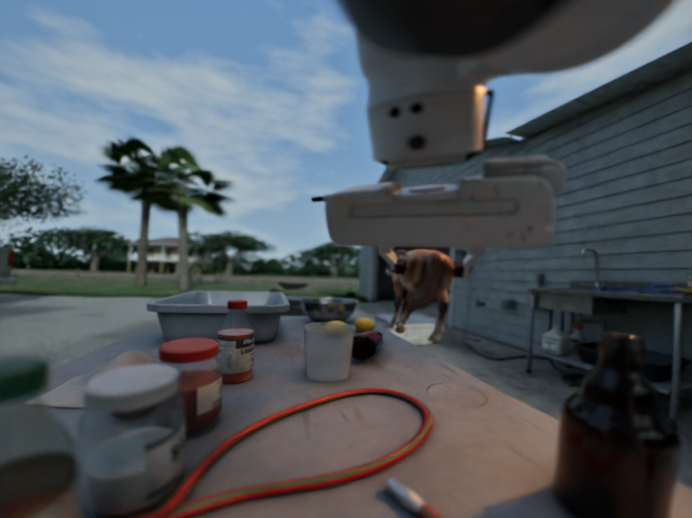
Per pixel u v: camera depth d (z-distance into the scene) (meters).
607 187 1.912
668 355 1.430
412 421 0.305
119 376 0.186
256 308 0.603
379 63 0.158
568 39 0.092
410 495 0.179
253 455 0.234
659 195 1.591
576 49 0.102
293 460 0.230
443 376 0.454
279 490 0.187
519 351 2.573
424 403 0.352
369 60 0.162
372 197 0.223
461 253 3.529
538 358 2.306
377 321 2.962
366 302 7.238
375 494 0.191
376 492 0.193
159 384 0.179
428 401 0.358
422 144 0.167
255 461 0.226
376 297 7.550
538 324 2.453
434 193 0.200
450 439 0.267
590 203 2.041
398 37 0.082
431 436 0.273
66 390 0.321
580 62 0.119
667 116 1.531
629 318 1.735
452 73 0.147
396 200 0.226
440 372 0.474
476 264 3.388
